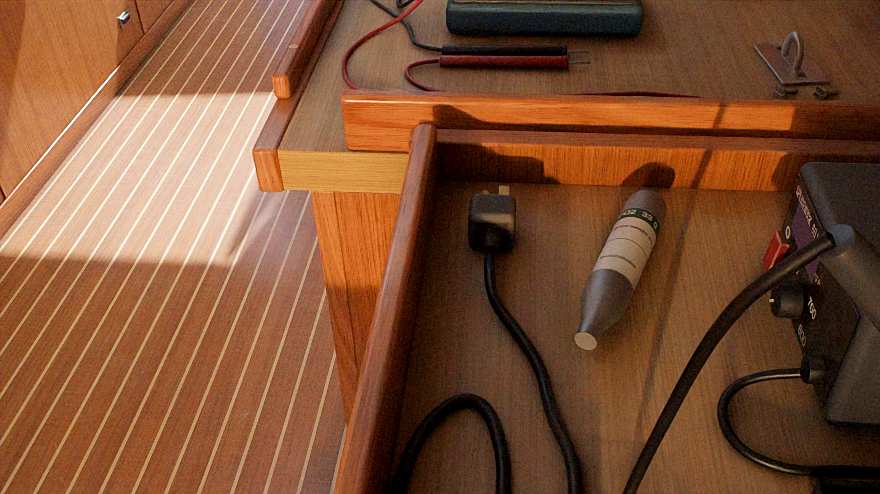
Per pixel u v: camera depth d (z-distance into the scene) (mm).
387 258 433
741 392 414
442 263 496
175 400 1589
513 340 446
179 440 1516
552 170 551
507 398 415
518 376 426
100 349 1699
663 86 656
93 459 1488
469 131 554
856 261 222
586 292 443
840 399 377
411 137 550
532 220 526
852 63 677
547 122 562
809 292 410
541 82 666
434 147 526
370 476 332
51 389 1619
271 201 2082
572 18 711
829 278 385
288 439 1511
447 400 407
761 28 731
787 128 548
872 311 233
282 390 1602
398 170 599
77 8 2303
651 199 499
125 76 2582
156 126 2379
